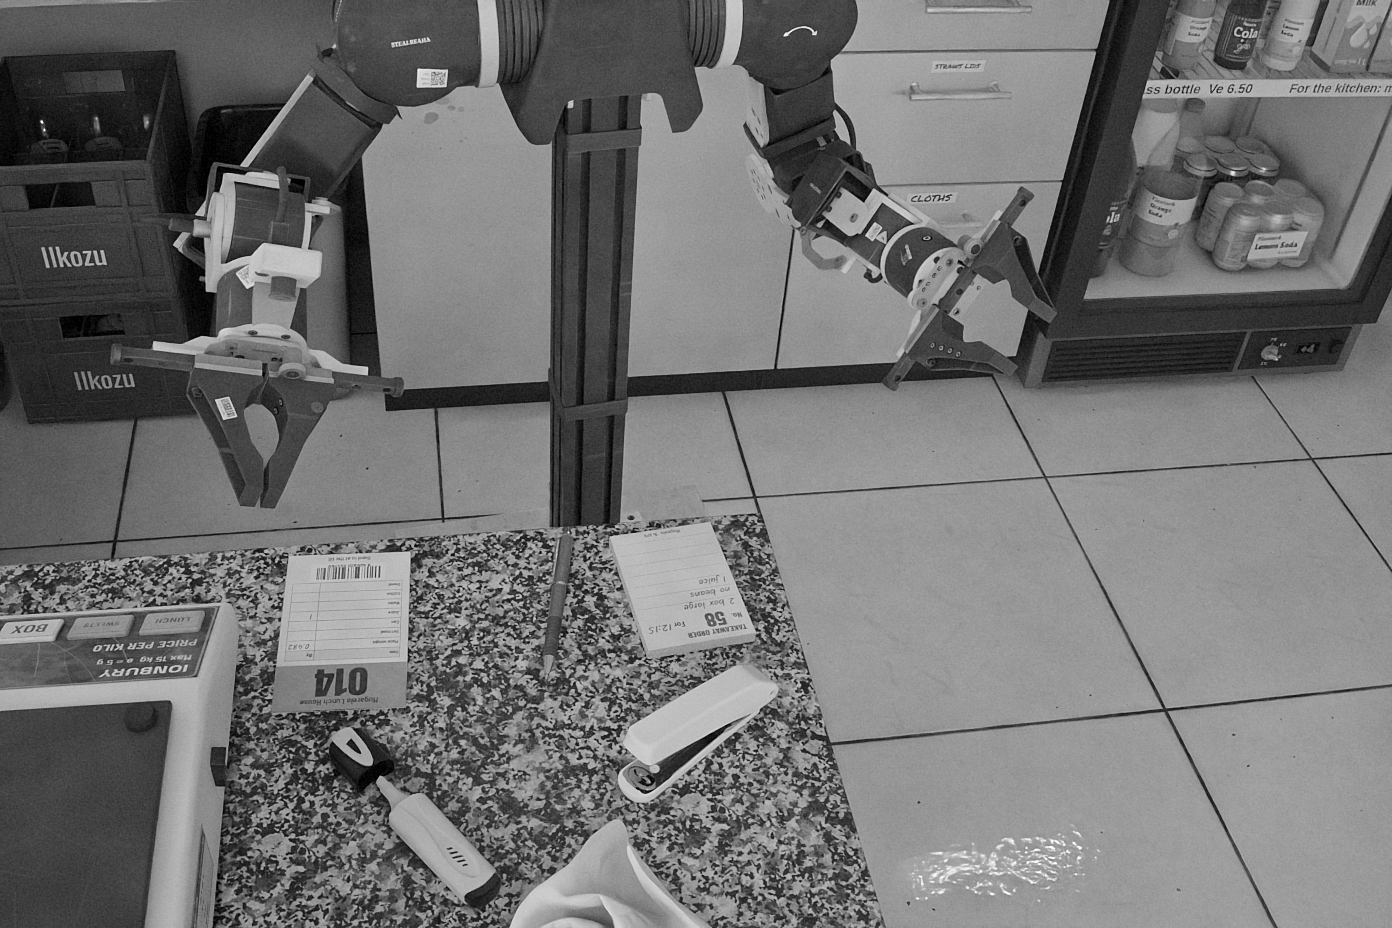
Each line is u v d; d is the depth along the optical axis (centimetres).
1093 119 231.1
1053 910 188.5
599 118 116.3
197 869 74.7
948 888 190.2
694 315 244.1
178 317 236.9
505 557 103.0
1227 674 220.9
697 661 96.8
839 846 86.6
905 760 205.5
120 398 246.2
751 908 83.1
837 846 86.6
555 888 76.8
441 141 214.8
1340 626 229.9
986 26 216.2
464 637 97.2
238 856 83.7
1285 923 188.6
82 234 224.1
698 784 89.4
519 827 86.3
